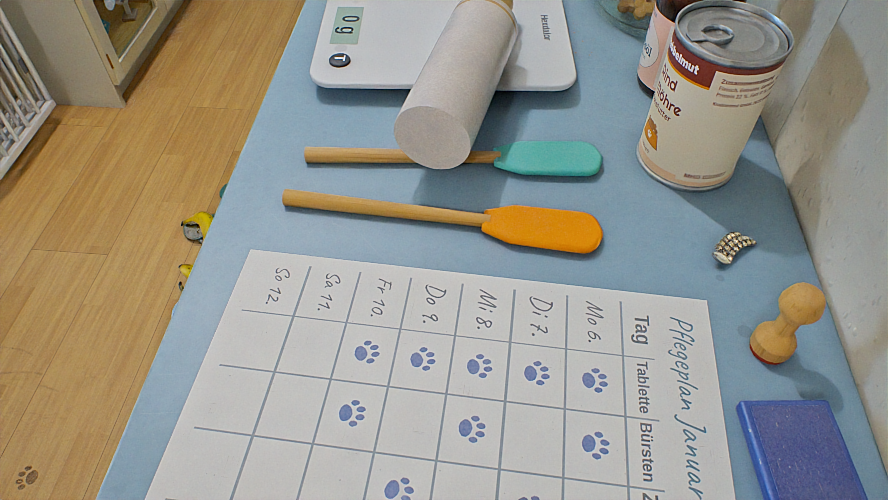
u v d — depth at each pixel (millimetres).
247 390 364
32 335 1385
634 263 425
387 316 396
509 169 473
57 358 1350
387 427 351
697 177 457
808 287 343
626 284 414
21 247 1540
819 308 337
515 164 473
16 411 1273
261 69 2002
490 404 360
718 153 440
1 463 1206
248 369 372
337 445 344
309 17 612
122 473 334
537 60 540
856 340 380
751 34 410
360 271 418
